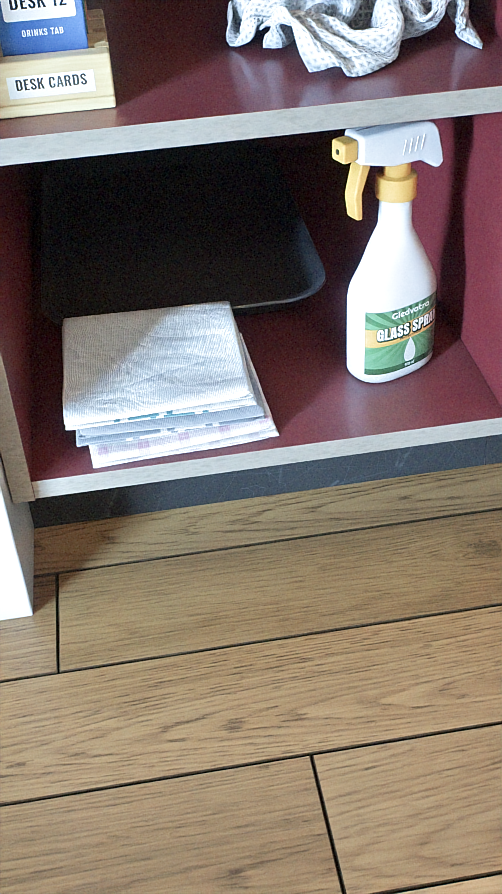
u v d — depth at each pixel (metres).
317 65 0.722
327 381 0.931
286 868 0.700
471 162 0.881
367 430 0.873
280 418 0.891
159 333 0.928
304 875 0.696
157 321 0.941
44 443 0.880
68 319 0.947
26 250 1.066
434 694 0.806
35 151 0.680
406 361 0.918
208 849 0.714
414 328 0.902
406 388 0.917
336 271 1.085
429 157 0.831
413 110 0.704
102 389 0.864
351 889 0.687
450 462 1.007
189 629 0.870
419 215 1.057
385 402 0.902
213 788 0.751
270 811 0.734
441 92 0.699
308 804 0.737
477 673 0.820
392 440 0.874
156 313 0.950
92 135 0.680
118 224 1.186
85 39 0.693
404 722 0.787
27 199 1.157
